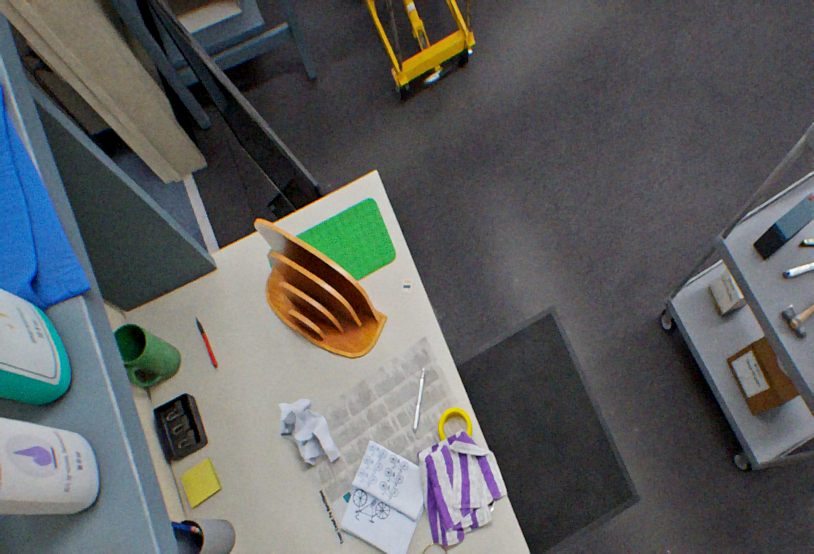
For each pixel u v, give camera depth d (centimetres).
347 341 94.1
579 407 173.5
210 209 189.1
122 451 45.6
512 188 190.0
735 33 200.6
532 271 183.8
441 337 94.9
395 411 92.3
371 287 96.8
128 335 87.4
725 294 158.5
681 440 172.2
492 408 173.7
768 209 132.2
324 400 92.9
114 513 44.6
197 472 89.8
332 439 91.5
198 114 188.0
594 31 201.9
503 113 195.9
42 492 39.6
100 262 83.9
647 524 167.2
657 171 190.8
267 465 90.8
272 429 91.9
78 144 67.4
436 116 195.8
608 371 176.8
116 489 45.0
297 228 99.2
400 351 94.5
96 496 44.6
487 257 185.0
